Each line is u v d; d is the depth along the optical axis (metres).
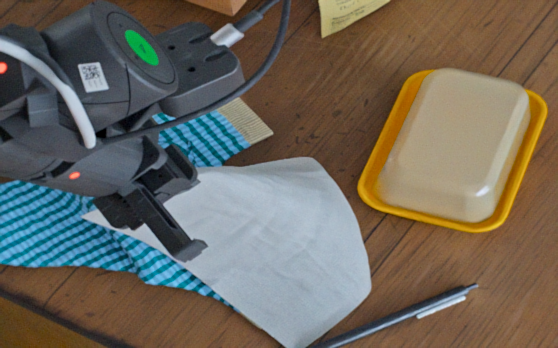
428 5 0.983
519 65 0.951
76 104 0.543
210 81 0.628
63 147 0.586
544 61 0.953
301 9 0.983
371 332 0.833
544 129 0.921
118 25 0.577
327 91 0.942
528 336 0.836
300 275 0.844
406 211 0.880
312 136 0.922
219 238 0.824
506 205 0.873
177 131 0.921
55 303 0.858
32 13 0.987
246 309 0.842
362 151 0.914
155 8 0.987
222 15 0.982
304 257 0.838
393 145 0.911
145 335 0.842
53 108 0.561
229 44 0.641
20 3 0.992
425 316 0.845
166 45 0.642
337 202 0.847
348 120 0.929
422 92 0.935
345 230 0.841
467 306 0.849
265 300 0.845
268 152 0.915
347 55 0.959
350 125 0.926
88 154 0.600
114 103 0.568
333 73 0.951
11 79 0.557
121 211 0.679
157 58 0.591
